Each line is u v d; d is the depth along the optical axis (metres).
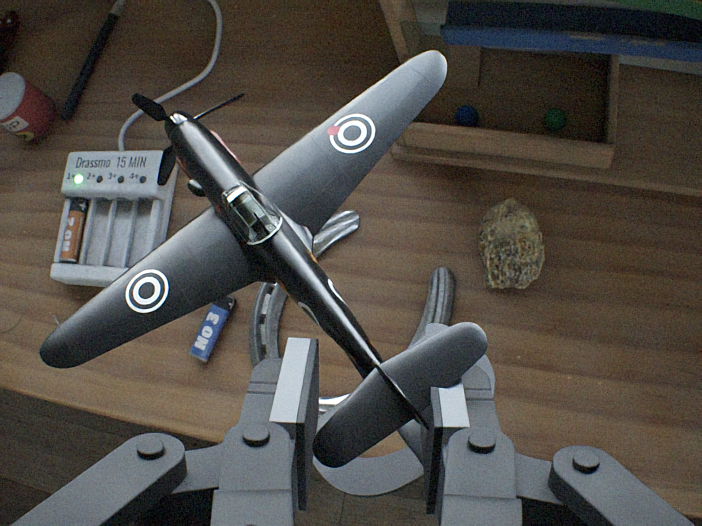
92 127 0.596
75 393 0.546
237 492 0.113
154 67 0.596
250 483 0.123
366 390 0.157
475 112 0.505
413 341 0.499
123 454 0.128
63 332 0.195
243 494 0.112
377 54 0.557
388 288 0.516
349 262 0.525
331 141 0.203
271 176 0.203
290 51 0.572
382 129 0.201
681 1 0.362
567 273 0.493
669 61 0.483
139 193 0.537
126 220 0.555
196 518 0.130
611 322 0.480
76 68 0.614
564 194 0.505
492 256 0.486
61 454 1.370
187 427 0.523
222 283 0.194
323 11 0.575
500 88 0.518
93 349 0.192
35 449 1.384
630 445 0.460
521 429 0.477
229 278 0.194
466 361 0.155
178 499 0.127
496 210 0.492
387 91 0.205
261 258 0.181
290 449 0.133
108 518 0.112
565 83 0.510
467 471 0.127
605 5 0.436
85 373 0.548
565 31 0.431
